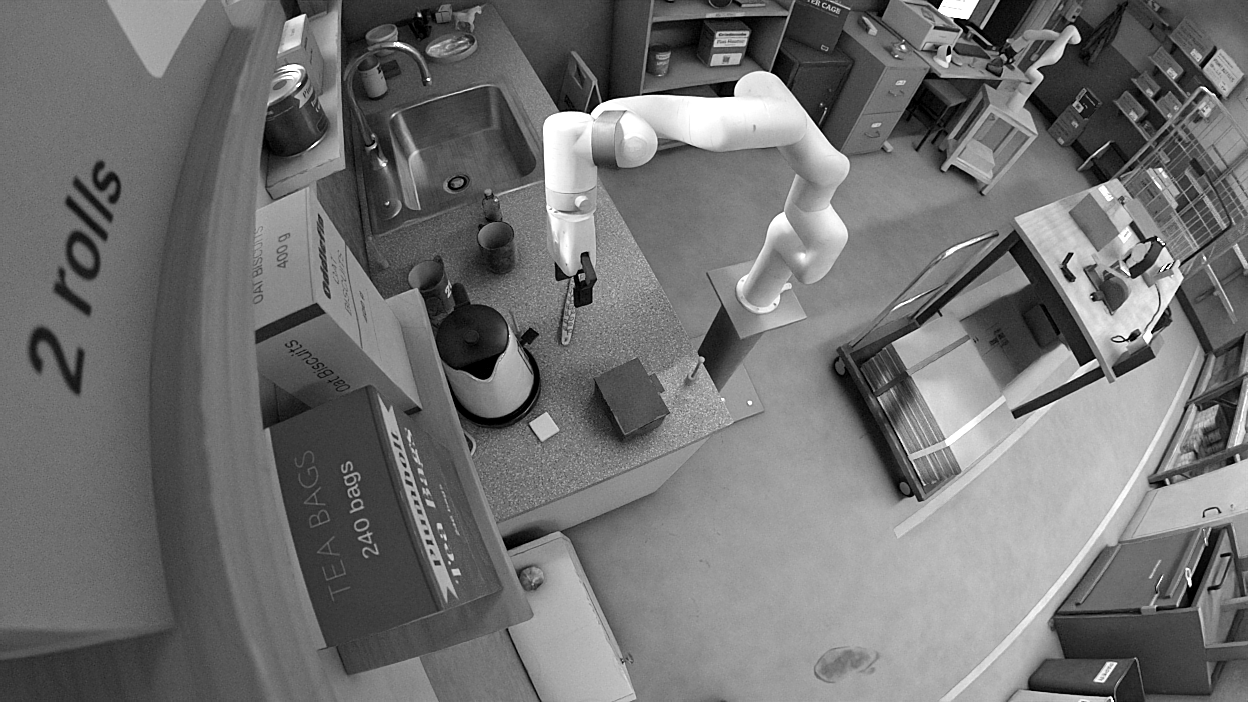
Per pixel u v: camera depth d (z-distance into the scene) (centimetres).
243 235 11.1
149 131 8.3
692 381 93.1
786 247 100.5
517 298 99.7
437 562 22.8
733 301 126.9
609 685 91.6
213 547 6.5
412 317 44.8
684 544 167.8
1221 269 210.0
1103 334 120.0
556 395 91.9
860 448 187.2
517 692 77.0
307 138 50.8
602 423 90.4
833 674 149.2
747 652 152.5
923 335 164.3
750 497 176.4
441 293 91.5
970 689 144.6
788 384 196.5
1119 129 270.6
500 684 70.3
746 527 171.7
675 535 168.9
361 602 19.8
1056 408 203.6
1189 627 80.7
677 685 146.4
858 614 159.3
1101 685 102.5
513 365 76.6
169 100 9.3
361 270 35.0
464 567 27.5
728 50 199.1
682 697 144.6
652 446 89.4
